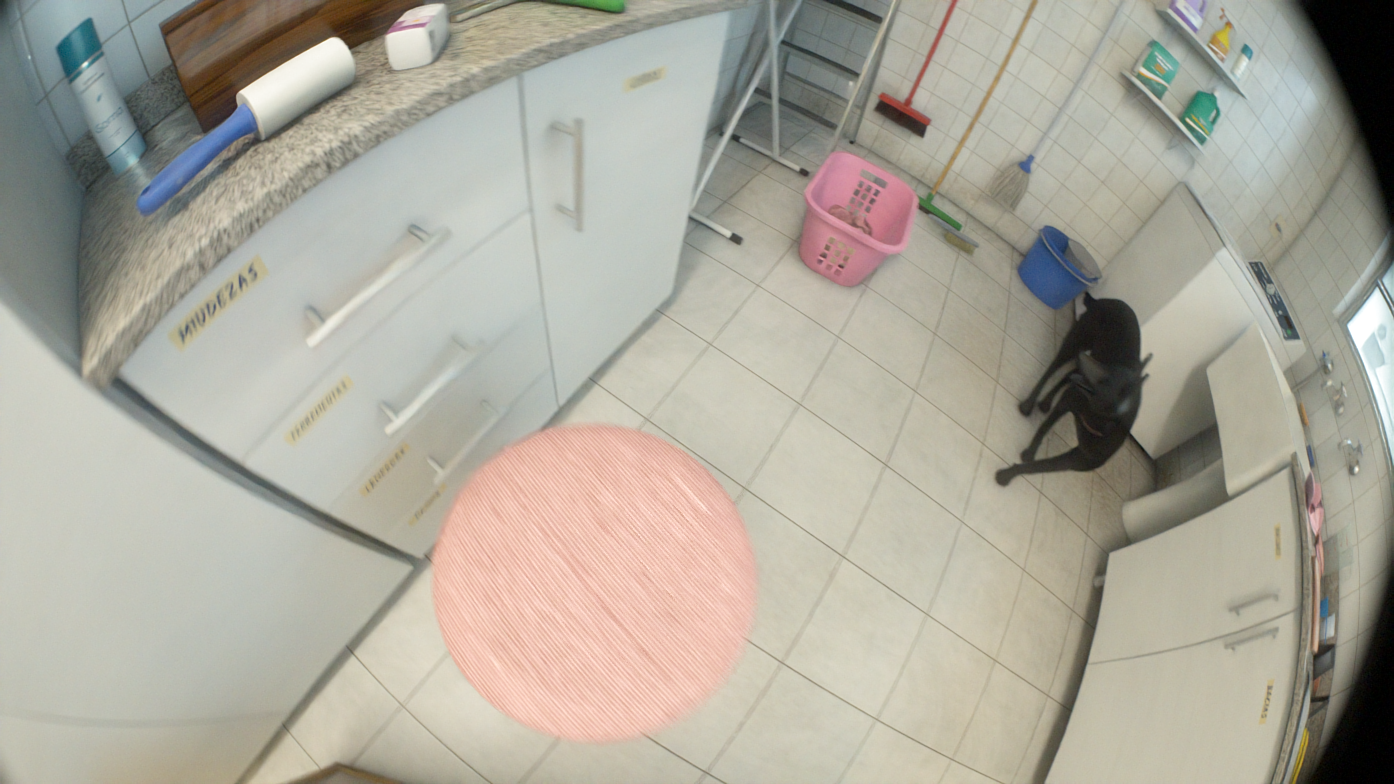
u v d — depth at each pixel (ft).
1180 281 2.797
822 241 4.411
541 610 1.241
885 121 5.992
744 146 5.987
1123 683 2.023
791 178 5.718
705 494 1.489
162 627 0.945
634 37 1.529
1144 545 2.689
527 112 1.395
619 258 2.749
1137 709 1.686
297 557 1.608
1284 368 1.697
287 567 1.568
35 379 0.372
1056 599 3.251
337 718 2.367
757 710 2.779
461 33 1.204
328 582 1.913
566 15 1.322
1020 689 2.824
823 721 2.749
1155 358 3.456
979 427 4.116
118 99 0.638
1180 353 3.112
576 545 1.347
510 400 2.646
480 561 1.292
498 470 1.453
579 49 1.288
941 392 4.266
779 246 4.980
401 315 1.503
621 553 1.348
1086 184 4.328
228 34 0.741
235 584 1.291
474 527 1.342
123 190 0.780
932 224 5.735
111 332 0.541
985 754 2.543
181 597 1.022
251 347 0.998
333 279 1.151
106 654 0.665
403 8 1.207
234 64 0.839
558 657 1.184
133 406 0.727
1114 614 2.635
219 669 1.314
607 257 2.610
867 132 6.336
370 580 2.296
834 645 3.037
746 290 4.587
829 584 3.267
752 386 4.045
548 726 1.110
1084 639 3.029
